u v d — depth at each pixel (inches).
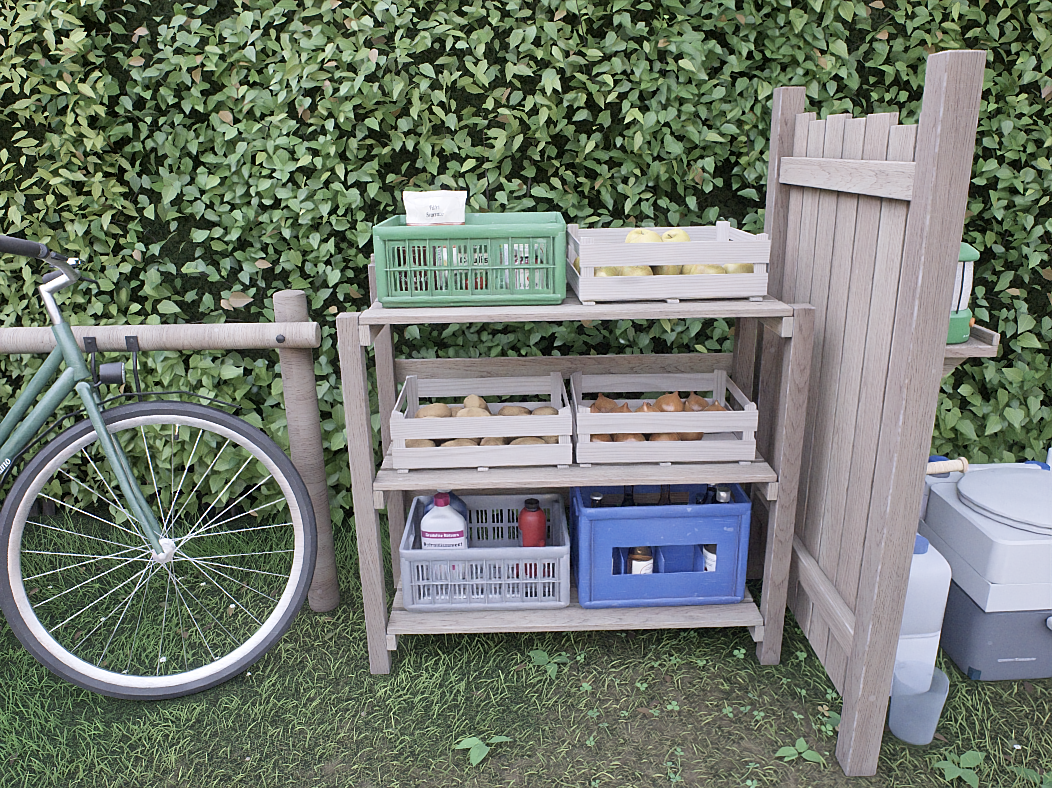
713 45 77.94
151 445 92.47
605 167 83.83
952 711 63.55
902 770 58.55
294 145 85.71
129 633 76.90
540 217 72.23
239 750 62.07
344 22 76.47
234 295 86.37
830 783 57.61
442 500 73.93
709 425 66.25
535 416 65.79
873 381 56.19
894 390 49.82
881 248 54.42
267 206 90.32
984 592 65.73
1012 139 80.79
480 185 81.57
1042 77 81.50
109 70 85.47
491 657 73.29
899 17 80.17
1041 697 65.71
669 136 80.41
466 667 71.93
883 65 80.84
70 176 81.40
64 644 75.87
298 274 87.71
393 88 76.42
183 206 85.95
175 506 98.95
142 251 90.04
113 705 67.27
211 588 85.66
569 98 79.18
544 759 60.52
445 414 71.75
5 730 62.87
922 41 85.67
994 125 81.85
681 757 60.62
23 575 88.63
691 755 60.80
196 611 80.92
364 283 90.78
